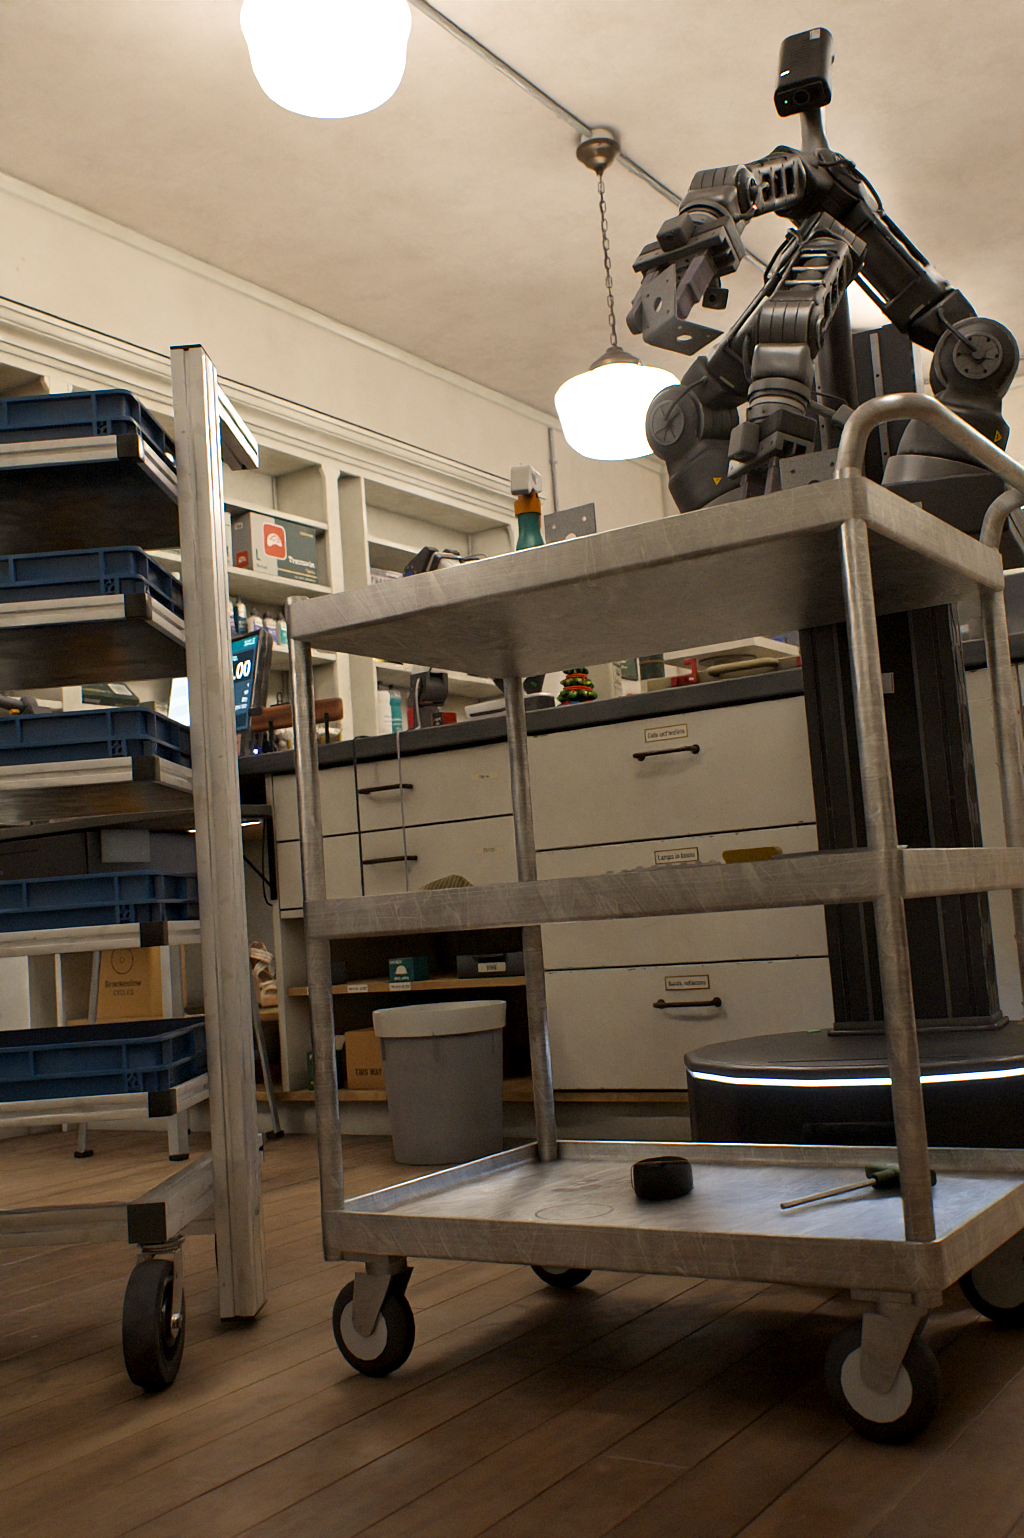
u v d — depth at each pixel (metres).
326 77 3.644
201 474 1.893
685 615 1.644
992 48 4.555
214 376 1.973
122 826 3.524
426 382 6.765
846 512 1.293
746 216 1.728
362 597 1.577
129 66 4.315
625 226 5.561
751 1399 1.406
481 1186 1.767
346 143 4.827
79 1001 3.951
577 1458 1.288
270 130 4.715
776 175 1.875
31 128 4.602
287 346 5.980
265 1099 3.512
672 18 4.278
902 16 4.353
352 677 5.792
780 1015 2.819
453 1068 2.908
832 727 2.258
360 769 3.402
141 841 3.653
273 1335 1.756
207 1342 1.747
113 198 5.070
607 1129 3.065
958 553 1.510
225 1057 1.828
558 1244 1.415
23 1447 1.424
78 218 5.113
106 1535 1.196
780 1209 1.511
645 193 5.316
